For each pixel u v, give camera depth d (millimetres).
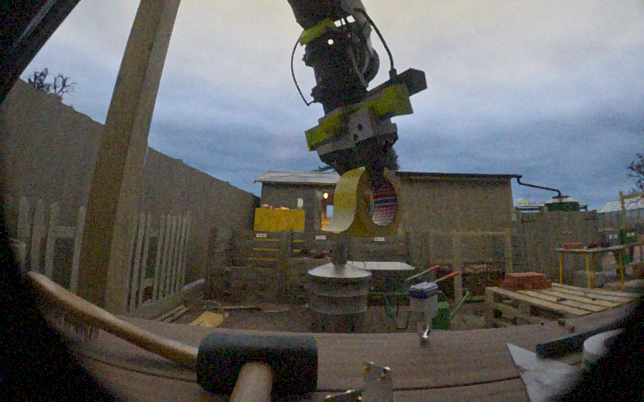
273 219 5922
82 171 2298
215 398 218
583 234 4297
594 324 361
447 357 314
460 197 6010
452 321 3111
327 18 367
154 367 253
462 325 2960
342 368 290
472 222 5873
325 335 387
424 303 361
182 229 3558
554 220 4348
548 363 266
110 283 667
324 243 4887
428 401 225
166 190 3752
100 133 2516
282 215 5952
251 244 4831
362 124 331
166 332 350
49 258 1597
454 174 5872
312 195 8722
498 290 2679
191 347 279
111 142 751
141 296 2639
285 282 3830
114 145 749
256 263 4749
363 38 403
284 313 3351
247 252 4792
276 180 8683
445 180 6098
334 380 264
